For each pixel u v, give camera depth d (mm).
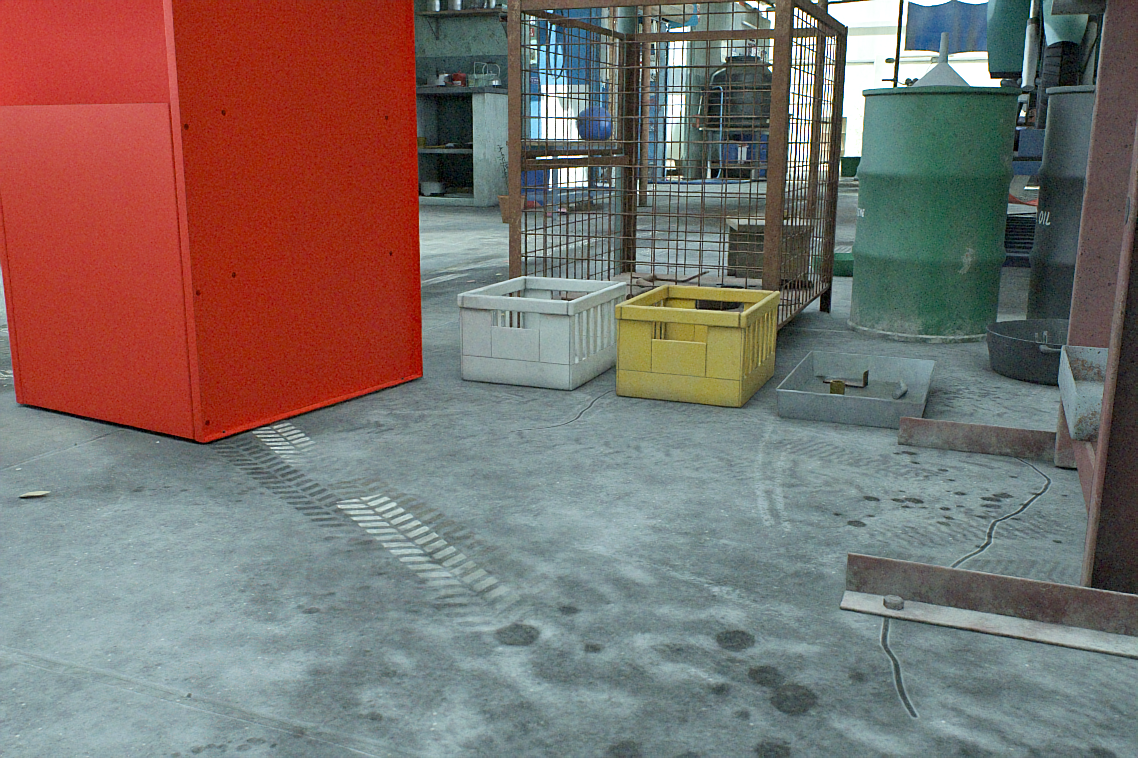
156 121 1513
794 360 2243
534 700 878
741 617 1033
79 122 1599
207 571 1135
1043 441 1543
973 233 2401
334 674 919
